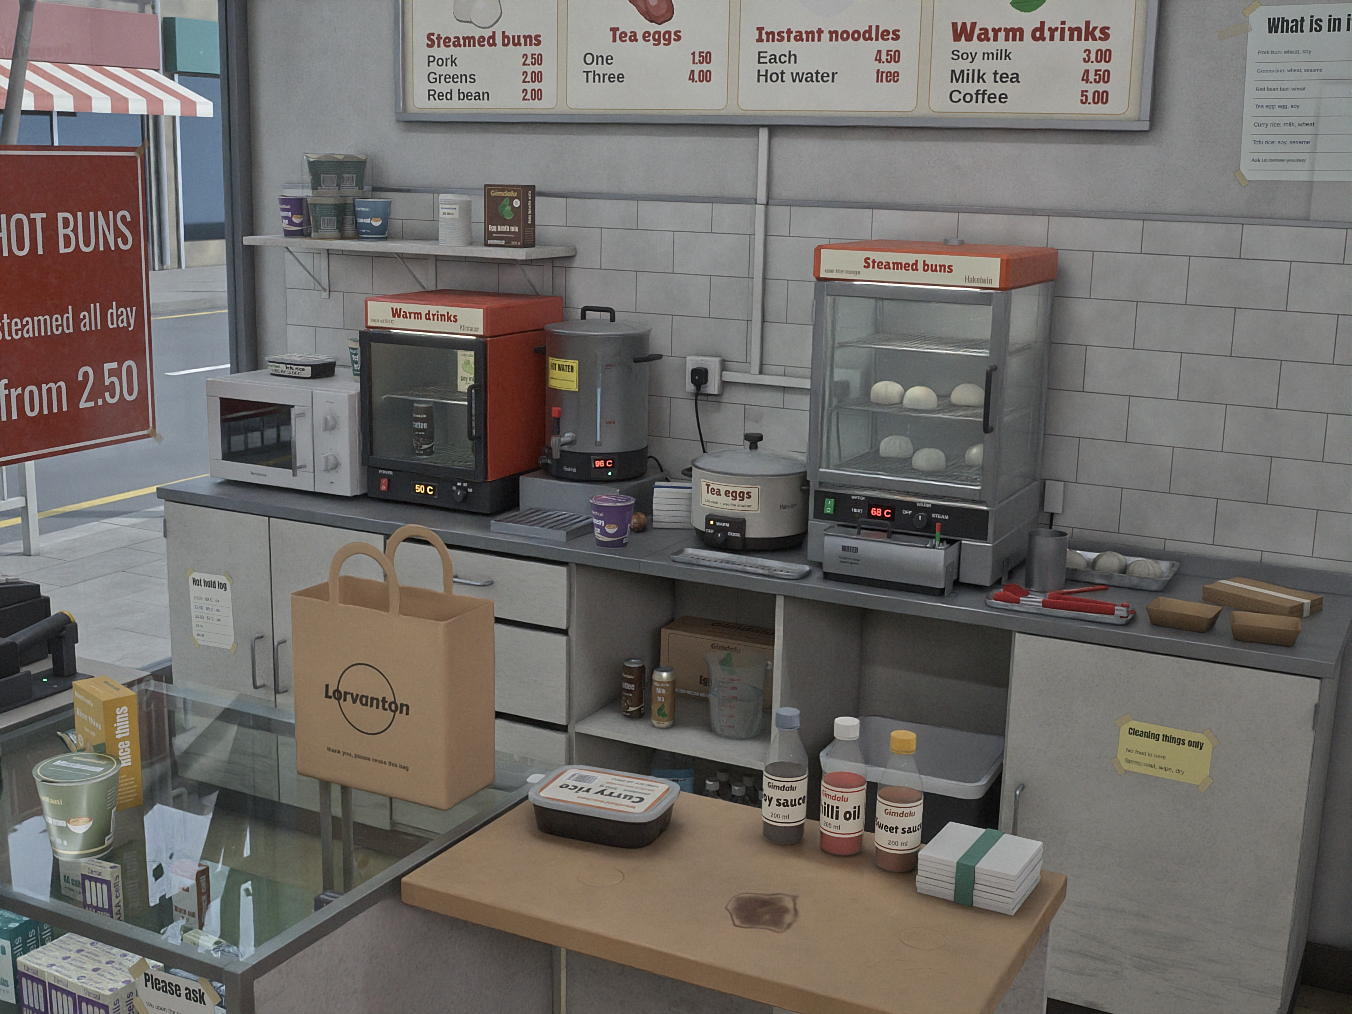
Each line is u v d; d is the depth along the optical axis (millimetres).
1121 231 3316
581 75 3815
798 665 3401
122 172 3971
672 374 3864
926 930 1737
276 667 3894
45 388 3838
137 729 1994
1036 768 3078
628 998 2177
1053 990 3146
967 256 3065
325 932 1754
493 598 3600
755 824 2007
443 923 1970
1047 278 3295
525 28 3861
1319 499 3232
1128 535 3427
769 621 3855
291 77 4232
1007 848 1833
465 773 2057
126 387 4070
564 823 1946
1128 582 3246
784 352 3718
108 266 3968
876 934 1725
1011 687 3092
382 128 4128
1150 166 3271
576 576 3513
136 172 4012
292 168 4286
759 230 3673
